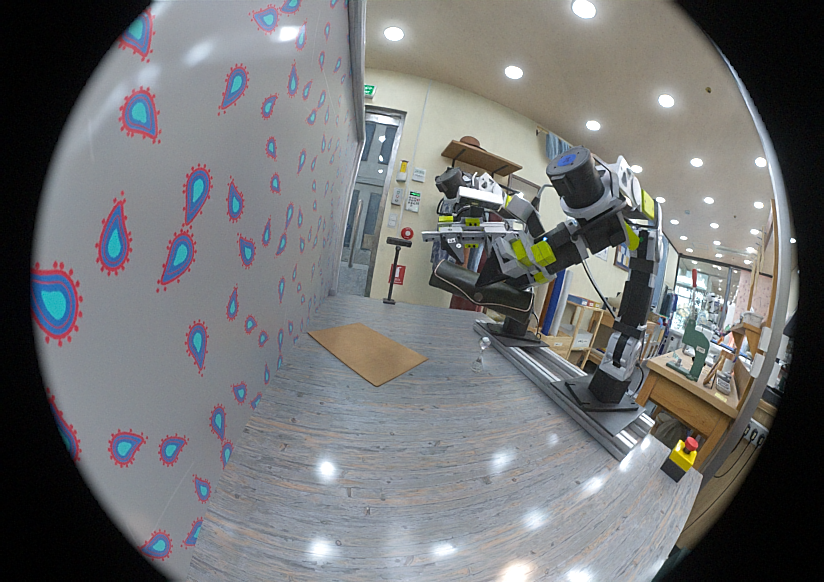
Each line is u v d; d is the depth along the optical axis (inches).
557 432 12.79
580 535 3.61
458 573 3.25
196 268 5.45
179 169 3.40
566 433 12.52
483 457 10.80
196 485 3.02
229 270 7.88
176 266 4.32
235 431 7.57
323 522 5.14
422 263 71.06
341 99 17.30
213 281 6.68
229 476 5.21
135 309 2.52
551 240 9.64
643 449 7.95
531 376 21.53
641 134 38.27
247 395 9.72
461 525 5.98
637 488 4.70
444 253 55.18
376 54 45.94
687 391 12.62
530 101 55.37
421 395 17.00
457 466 10.03
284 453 8.28
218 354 7.13
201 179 4.62
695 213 49.17
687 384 12.75
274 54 4.80
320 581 2.09
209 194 5.34
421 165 64.63
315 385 15.14
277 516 4.52
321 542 4.07
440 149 64.39
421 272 71.58
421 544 4.89
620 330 13.29
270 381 13.66
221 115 4.20
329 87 12.92
